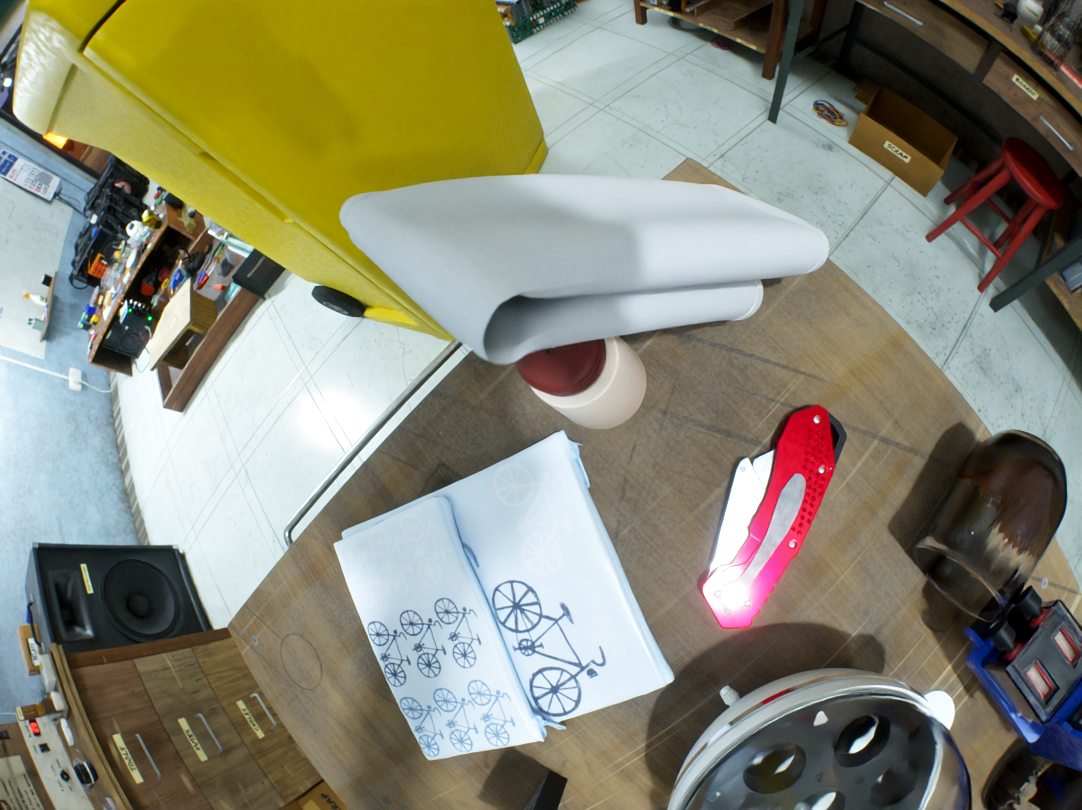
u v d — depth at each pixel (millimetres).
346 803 251
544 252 97
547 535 254
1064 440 744
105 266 1828
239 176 481
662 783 213
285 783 824
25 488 940
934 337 945
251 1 308
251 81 390
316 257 917
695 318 168
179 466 1504
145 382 1727
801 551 228
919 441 221
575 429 275
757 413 251
